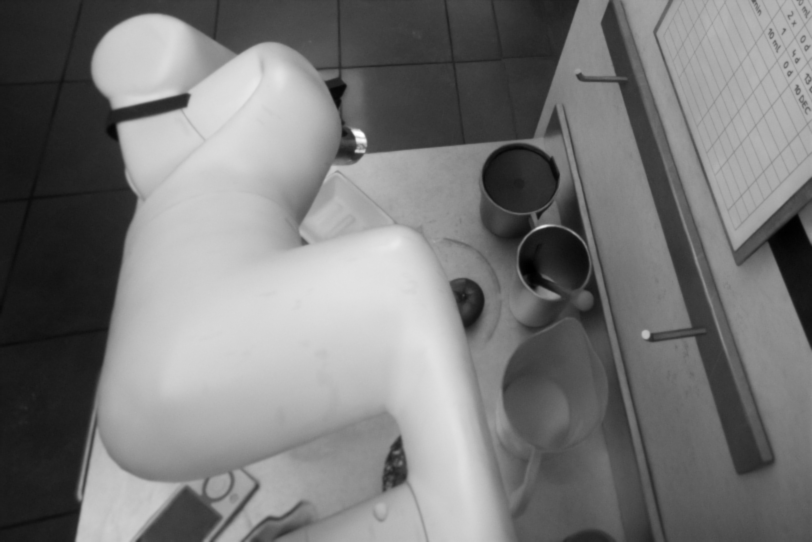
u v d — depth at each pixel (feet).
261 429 0.982
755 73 1.645
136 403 0.934
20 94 6.104
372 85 6.881
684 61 1.984
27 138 5.893
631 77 2.449
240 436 0.972
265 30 7.006
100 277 5.382
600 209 2.964
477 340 2.986
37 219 5.538
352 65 6.973
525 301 2.841
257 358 0.976
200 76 1.828
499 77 7.273
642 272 2.546
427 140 6.642
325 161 1.574
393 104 6.801
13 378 4.912
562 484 2.746
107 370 0.977
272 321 1.000
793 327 1.673
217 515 2.441
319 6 7.328
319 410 1.014
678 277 2.149
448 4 7.729
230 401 0.958
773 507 1.799
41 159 5.814
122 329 1.016
